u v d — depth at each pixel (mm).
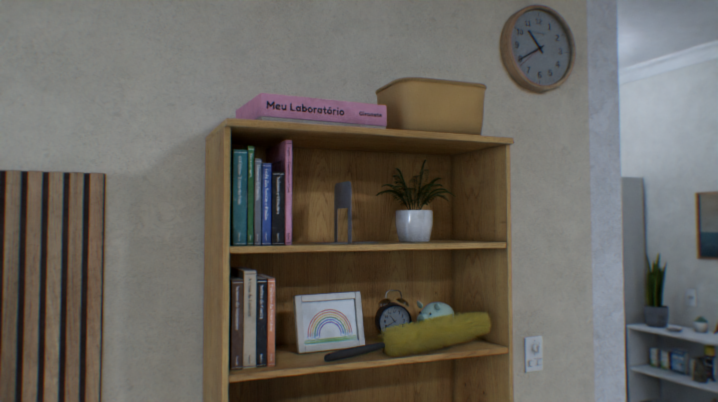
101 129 1523
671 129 4071
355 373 1744
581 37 2181
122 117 1544
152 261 1557
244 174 1401
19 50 1458
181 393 1570
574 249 2121
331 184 1742
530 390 2017
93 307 1467
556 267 2085
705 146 3836
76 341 1449
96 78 1524
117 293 1520
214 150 1461
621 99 4475
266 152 1622
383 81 1850
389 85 1636
